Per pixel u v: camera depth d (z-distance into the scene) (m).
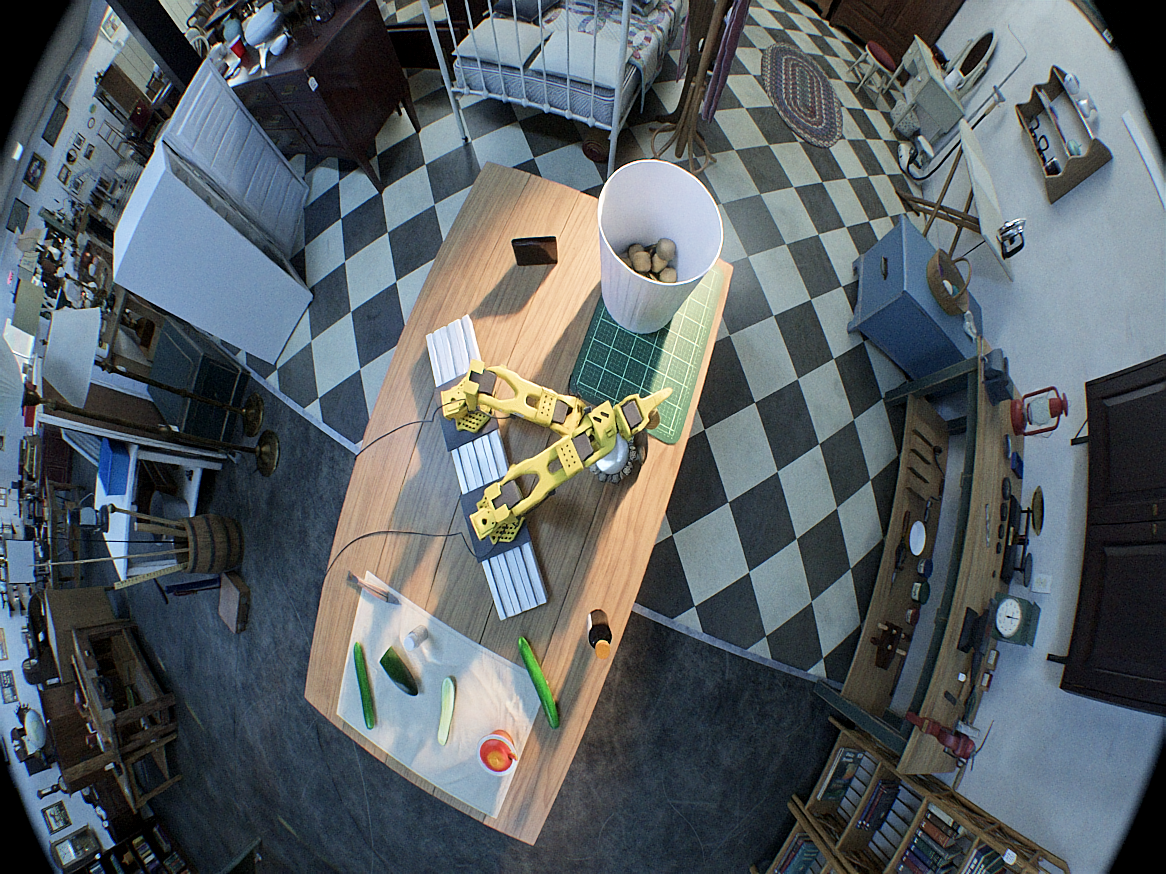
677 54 1.905
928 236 1.832
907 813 0.881
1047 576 0.590
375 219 1.753
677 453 0.886
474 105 1.833
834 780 1.322
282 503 1.604
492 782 0.802
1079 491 0.482
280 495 1.607
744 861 1.443
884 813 0.934
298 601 1.558
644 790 1.502
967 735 0.566
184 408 1.222
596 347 0.904
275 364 1.673
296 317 1.651
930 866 0.506
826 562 1.612
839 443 1.668
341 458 1.631
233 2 1.325
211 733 1.424
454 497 0.871
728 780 1.505
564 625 0.847
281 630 1.538
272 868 1.317
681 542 1.617
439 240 1.737
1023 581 0.742
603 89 1.292
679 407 0.894
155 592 1.503
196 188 0.867
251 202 1.262
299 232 1.753
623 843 1.468
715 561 1.611
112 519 0.838
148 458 0.999
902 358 1.572
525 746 0.816
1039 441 0.776
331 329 1.691
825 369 1.702
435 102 1.840
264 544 1.580
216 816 1.322
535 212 0.941
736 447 1.658
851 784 1.338
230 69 0.891
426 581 0.851
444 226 1.745
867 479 1.653
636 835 1.473
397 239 1.739
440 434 0.884
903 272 1.233
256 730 1.461
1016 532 0.781
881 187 1.851
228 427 1.579
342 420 1.648
